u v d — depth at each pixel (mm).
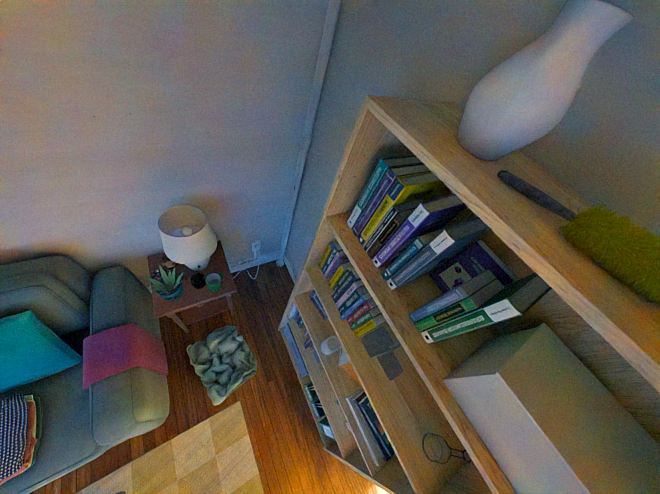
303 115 1108
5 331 834
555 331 479
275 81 926
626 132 365
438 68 586
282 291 2028
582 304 240
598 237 274
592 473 319
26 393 984
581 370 421
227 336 1660
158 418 1138
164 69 741
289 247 2015
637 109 352
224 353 1578
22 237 959
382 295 573
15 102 651
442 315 469
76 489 1129
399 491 729
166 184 1067
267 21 764
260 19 752
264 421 1471
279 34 808
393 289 587
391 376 787
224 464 1308
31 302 902
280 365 1683
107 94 727
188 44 720
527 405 353
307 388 1497
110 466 1199
